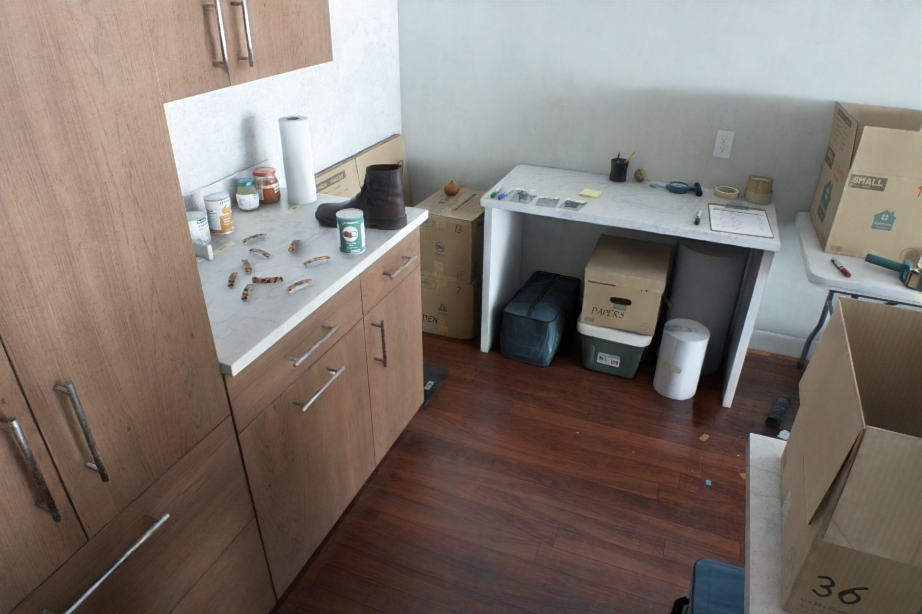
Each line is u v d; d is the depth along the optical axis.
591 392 2.686
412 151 3.190
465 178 3.148
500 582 1.855
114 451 1.051
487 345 2.928
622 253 2.715
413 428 2.470
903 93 2.276
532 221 3.117
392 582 1.851
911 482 0.629
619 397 2.656
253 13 1.553
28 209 0.829
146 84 0.970
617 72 2.642
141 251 1.028
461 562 1.917
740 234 2.250
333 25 2.433
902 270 2.018
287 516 1.638
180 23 1.347
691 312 2.669
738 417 2.541
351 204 1.881
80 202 0.902
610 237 2.871
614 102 2.704
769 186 2.503
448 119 3.035
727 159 2.634
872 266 2.121
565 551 1.956
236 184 1.999
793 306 2.812
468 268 2.823
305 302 1.500
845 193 2.101
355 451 1.956
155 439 1.138
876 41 2.235
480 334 3.092
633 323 2.628
